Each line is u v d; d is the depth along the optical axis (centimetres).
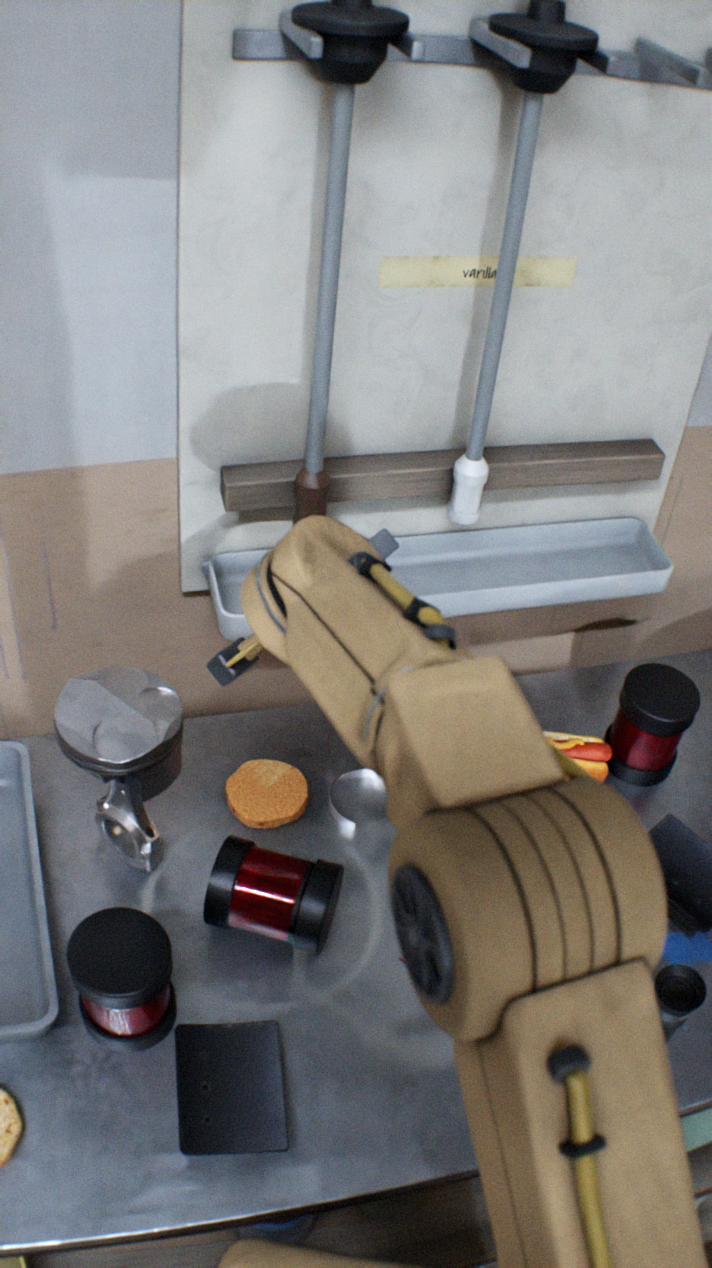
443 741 34.6
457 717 35.4
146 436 76.8
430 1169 66.6
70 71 57.6
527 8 59.6
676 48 63.1
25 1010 72.8
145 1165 65.3
